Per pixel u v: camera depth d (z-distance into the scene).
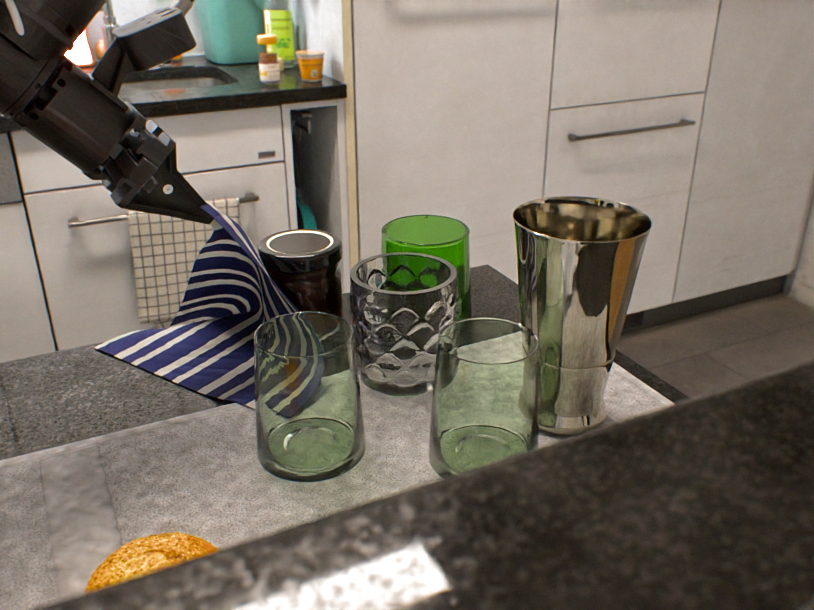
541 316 0.522
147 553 0.407
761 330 2.663
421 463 0.534
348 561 0.180
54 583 0.437
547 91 2.061
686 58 2.225
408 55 1.850
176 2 0.561
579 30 2.032
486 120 2.013
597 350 0.527
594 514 0.194
